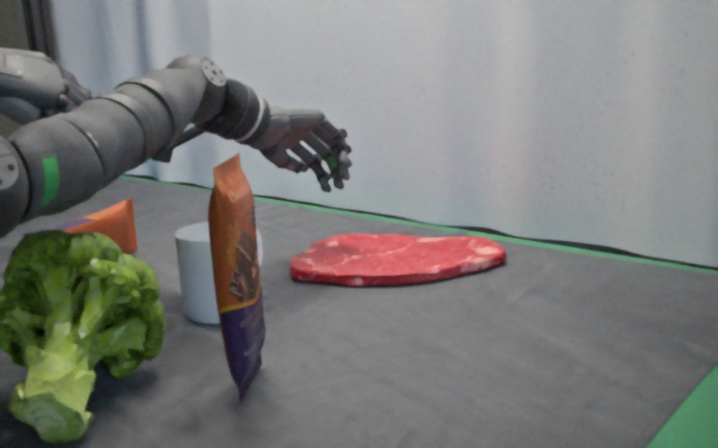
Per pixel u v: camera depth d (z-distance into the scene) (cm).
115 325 69.0
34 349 58.8
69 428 57.6
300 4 128.1
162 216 129.6
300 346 74.7
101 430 60.5
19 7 325.4
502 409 61.2
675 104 92.5
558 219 106.3
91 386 59.5
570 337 74.3
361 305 84.9
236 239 61.0
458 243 100.2
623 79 97.0
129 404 64.1
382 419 60.3
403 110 118.6
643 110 95.6
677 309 80.3
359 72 122.1
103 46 165.9
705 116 90.5
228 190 60.8
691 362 68.1
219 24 139.4
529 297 85.3
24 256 62.6
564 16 99.3
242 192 63.1
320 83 128.3
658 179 95.7
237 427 60.0
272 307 84.5
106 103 67.5
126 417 62.1
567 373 66.9
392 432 58.4
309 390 65.6
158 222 125.6
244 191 63.7
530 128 105.0
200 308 80.7
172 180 159.4
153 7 150.6
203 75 79.4
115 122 66.5
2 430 61.2
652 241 97.9
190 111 76.1
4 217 54.7
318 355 72.5
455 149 113.8
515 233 110.0
